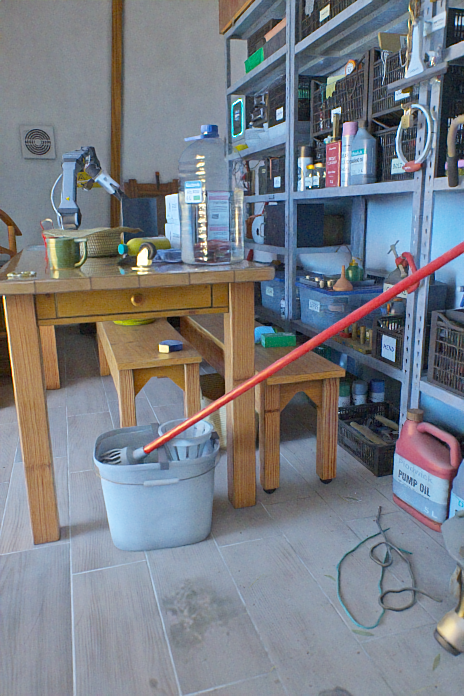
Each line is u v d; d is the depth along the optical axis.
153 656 1.153
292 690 1.065
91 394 2.841
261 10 2.909
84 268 1.540
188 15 4.306
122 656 1.154
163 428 1.595
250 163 4.211
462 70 1.684
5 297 1.375
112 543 1.551
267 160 2.867
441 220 2.153
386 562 1.446
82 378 3.125
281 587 1.357
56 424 2.442
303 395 2.691
